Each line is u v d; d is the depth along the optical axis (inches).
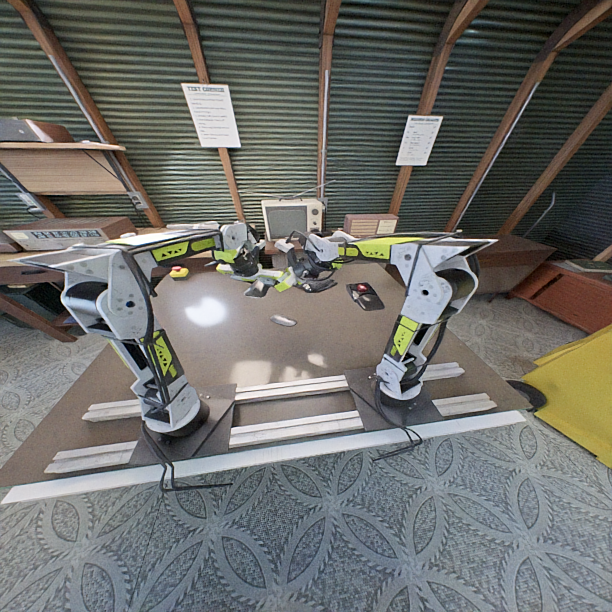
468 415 20.75
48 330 58.75
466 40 43.01
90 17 35.67
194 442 16.75
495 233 83.54
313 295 39.07
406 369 15.30
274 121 49.24
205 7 36.01
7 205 55.11
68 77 38.47
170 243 10.59
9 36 36.26
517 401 21.99
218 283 42.70
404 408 19.14
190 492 35.08
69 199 55.87
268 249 52.27
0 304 49.90
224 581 27.69
